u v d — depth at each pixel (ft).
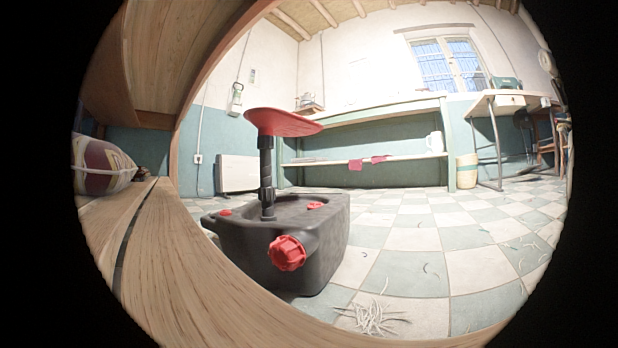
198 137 4.016
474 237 0.956
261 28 6.166
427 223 1.750
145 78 1.215
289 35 8.101
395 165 5.523
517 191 1.398
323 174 7.258
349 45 6.782
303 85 8.291
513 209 0.951
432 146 3.773
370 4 5.479
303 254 0.645
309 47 8.293
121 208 0.232
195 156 3.852
